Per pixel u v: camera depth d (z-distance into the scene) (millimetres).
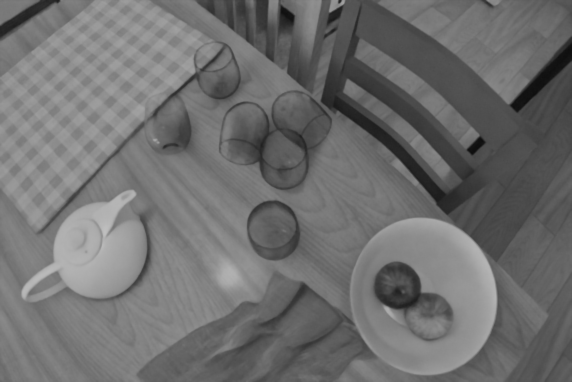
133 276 548
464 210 1423
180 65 711
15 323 544
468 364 540
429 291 566
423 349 504
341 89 767
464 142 1532
